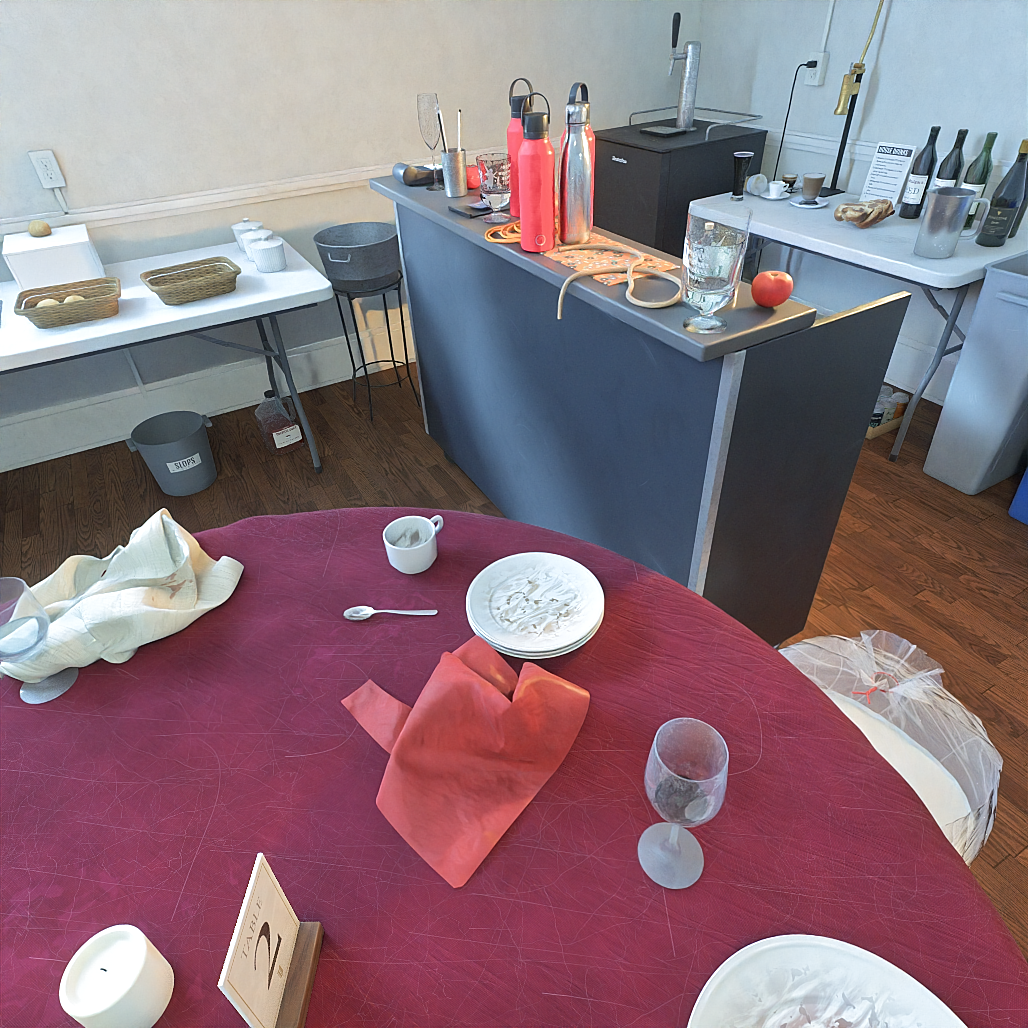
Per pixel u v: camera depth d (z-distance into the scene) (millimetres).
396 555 1084
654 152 2946
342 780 828
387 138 2929
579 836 761
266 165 2756
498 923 695
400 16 2726
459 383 2200
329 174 2875
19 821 808
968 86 2480
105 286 2248
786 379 1189
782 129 3160
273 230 2891
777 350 1136
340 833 776
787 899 701
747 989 628
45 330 2094
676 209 3096
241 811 803
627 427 1429
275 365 3178
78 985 610
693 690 908
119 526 2511
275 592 1096
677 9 3284
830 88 2916
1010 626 1948
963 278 2142
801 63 2992
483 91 3028
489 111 3085
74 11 2268
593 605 1000
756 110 3259
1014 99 2375
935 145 2634
